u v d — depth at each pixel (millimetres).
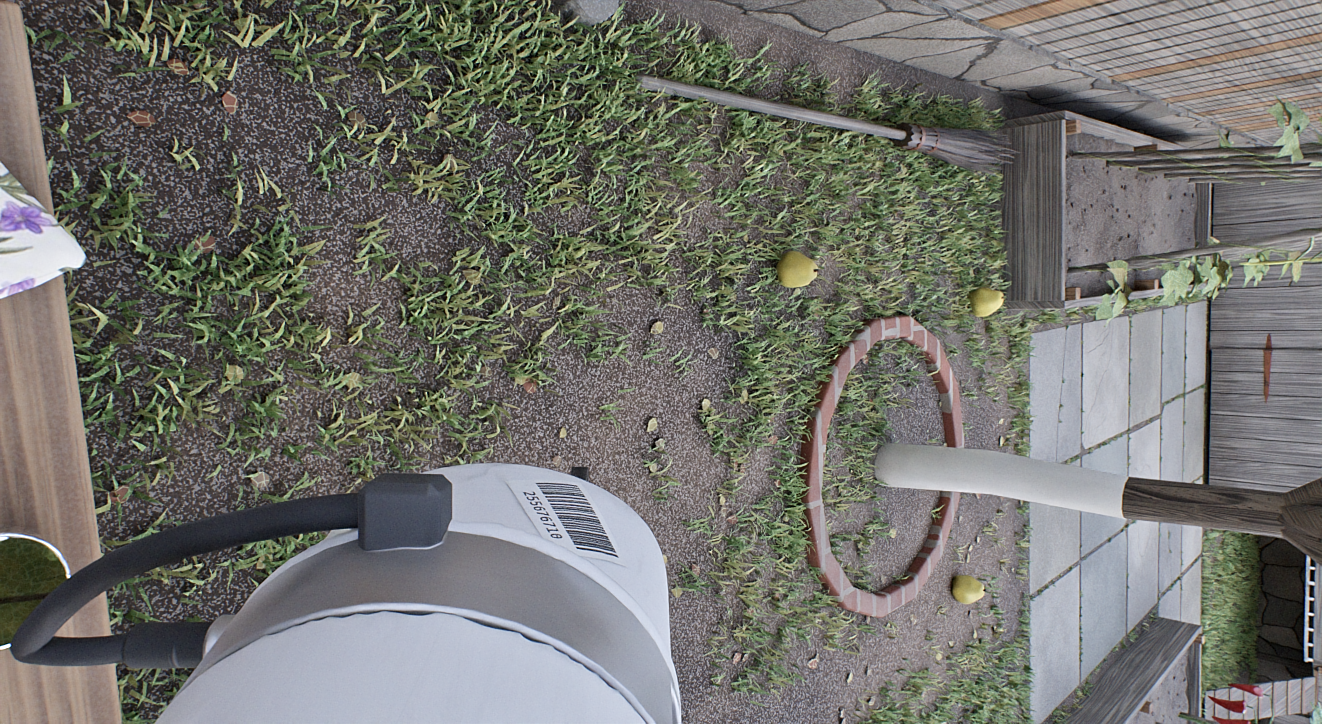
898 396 2393
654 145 1658
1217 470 4940
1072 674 3532
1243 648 6044
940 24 1986
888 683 2420
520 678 103
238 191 1108
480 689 98
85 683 386
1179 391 4552
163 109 1054
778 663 2038
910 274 2386
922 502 2524
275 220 1155
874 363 2292
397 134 1277
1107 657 3868
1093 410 3574
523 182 1446
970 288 2660
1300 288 4593
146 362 1052
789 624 2062
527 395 1472
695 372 1779
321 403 1212
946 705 2662
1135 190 3401
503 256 1423
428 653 101
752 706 1972
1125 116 3346
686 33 1712
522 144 1425
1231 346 4838
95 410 1017
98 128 1007
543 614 116
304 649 102
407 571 117
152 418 1044
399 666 99
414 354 1278
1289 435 4684
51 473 373
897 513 2419
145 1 1036
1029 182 2764
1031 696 3131
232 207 1115
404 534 122
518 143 1423
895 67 2304
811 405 2067
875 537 2337
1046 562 3266
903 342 2373
